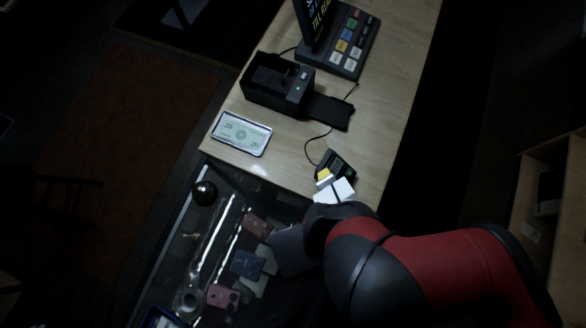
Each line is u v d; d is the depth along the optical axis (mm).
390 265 226
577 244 1250
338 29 990
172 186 1865
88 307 1645
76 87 2124
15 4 1867
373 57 1008
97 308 1643
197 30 2229
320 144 918
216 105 2026
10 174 1340
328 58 955
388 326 210
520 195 1704
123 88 2097
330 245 293
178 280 1691
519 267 219
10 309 1527
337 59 950
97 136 1985
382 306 210
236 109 961
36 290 1678
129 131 1987
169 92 2068
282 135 930
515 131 1914
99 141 1973
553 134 1900
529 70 2062
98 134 1990
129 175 1891
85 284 1686
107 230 1784
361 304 216
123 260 1727
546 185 1625
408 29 1044
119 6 2364
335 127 933
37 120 2050
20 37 2311
